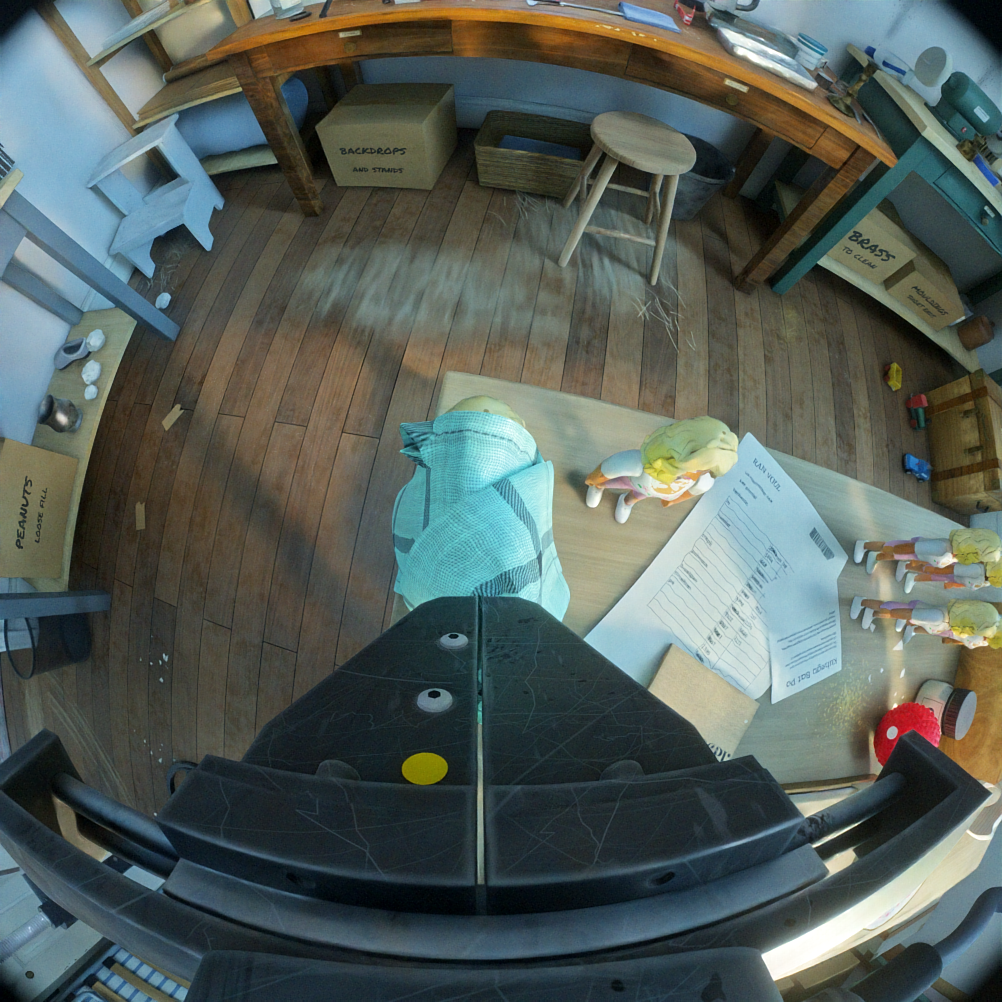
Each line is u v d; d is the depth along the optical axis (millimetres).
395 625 90
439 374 1085
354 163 1062
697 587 252
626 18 403
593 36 450
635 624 248
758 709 242
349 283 1121
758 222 1202
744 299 1143
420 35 488
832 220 757
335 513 1036
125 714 938
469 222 1156
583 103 1035
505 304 1115
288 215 1164
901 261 799
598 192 847
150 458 1047
